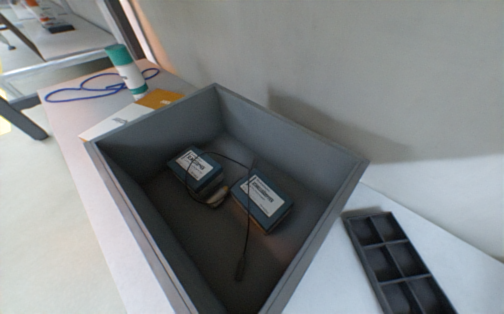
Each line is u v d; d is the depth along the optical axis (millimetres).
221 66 654
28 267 509
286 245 331
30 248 544
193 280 222
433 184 373
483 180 311
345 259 325
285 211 332
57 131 587
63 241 556
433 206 400
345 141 465
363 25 304
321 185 368
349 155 278
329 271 313
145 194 399
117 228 369
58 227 586
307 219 364
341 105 415
